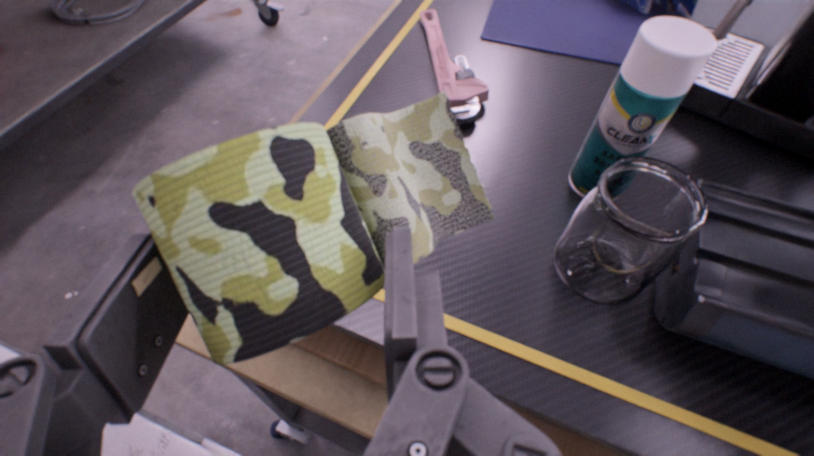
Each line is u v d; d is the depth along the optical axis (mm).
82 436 94
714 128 566
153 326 114
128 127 2029
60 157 1911
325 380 469
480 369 379
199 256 101
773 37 695
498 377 375
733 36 616
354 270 112
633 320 407
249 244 99
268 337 102
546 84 615
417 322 100
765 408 363
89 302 96
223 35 2488
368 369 458
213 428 1281
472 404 84
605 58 649
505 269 438
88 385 93
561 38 679
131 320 105
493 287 425
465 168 156
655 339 397
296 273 102
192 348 487
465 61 609
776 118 522
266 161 101
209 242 99
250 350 103
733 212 385
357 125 131
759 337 332
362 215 137
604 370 379
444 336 97
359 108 579
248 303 101
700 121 573
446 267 438
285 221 102
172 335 124
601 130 428
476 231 464
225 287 101
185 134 2007
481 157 529
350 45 2446
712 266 351
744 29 708
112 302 98
